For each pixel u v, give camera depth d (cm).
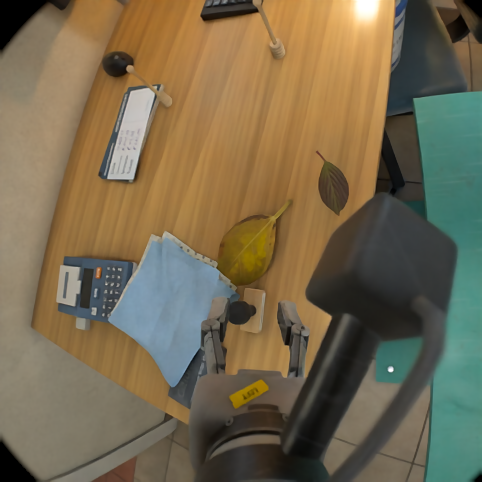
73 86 61.4
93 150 60.4
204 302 42.2
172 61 54.6
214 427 9.3
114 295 47.1
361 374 6.4
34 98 53.9
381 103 36.8
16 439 57.8
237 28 49.1
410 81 61.2
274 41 41.5
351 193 36.8
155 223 49.5
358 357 6.3
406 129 104.1
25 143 54.5
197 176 47.3
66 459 72.8
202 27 52.9
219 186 45.2
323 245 37.3
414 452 86.9
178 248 45.9
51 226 62.9
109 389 87.0
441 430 29.7
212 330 16.4
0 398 54.8
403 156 103.4
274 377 11.6
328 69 40.7
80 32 59.1
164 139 51.7
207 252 44.3
